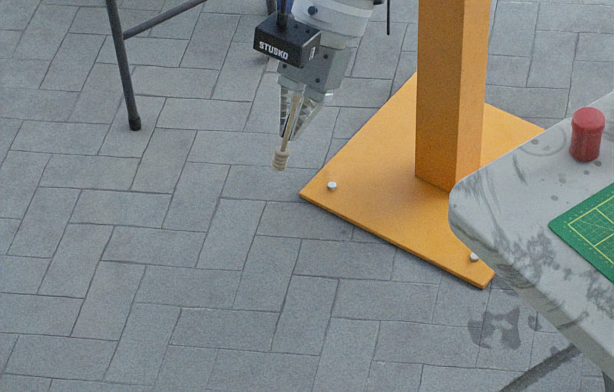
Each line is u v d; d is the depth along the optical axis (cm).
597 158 217.5
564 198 212.5
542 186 214.2
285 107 193.1
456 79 292.5
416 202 314.5
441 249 305.5
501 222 209.8
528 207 211.6
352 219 312.0
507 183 214.8
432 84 297.7
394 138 327.5
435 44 289.9
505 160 217.9
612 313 198.3
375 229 309.9
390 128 329.7
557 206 211.5
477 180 215.4
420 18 287.9
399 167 321.6
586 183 214.3
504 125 329.0
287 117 191.7
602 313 198.4
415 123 330.4
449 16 282.7
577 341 199.6
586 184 214.1
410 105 334.3
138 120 332.1
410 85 338.7
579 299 200.1
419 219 311.3
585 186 213.9
